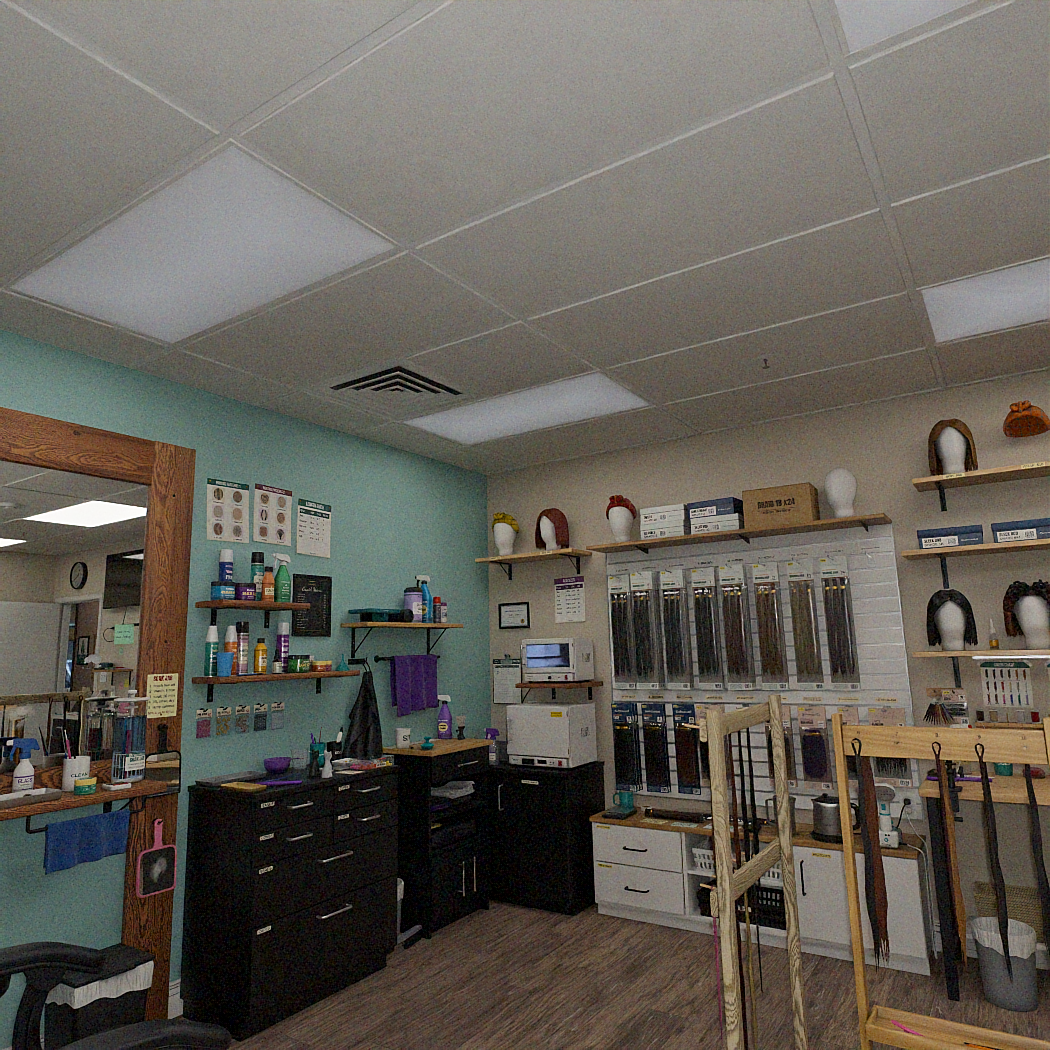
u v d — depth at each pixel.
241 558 3.420
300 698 3.604
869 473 3.761
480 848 4.019
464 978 3.198
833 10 1.414
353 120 1.675
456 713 4.564
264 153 1.785
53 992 2.425
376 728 3.826
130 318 2.619
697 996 2.975
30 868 2.565
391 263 2.297
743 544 4.053
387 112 1.653
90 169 1.815
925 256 2.338
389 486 4.302
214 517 3.324
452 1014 2.882
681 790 4.060
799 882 3.375
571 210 2.044
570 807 3.986
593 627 4.519
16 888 2.523
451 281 2.420
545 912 3.976
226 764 3.234
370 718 3.815
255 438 3.562
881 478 3.727
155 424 3.144
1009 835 3.248
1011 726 3.245
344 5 1.375
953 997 2.875
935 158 1.860
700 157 1.835
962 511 3.510
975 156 1.855
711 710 1.948
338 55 1.498
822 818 3.381
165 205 1.971
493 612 4.947
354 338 2.837
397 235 2.144
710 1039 2.646
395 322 2.709
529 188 1.941
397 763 3.899
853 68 1.559
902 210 2.083
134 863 2.814
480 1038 2.697
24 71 1.505
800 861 3.384
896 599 3.600
